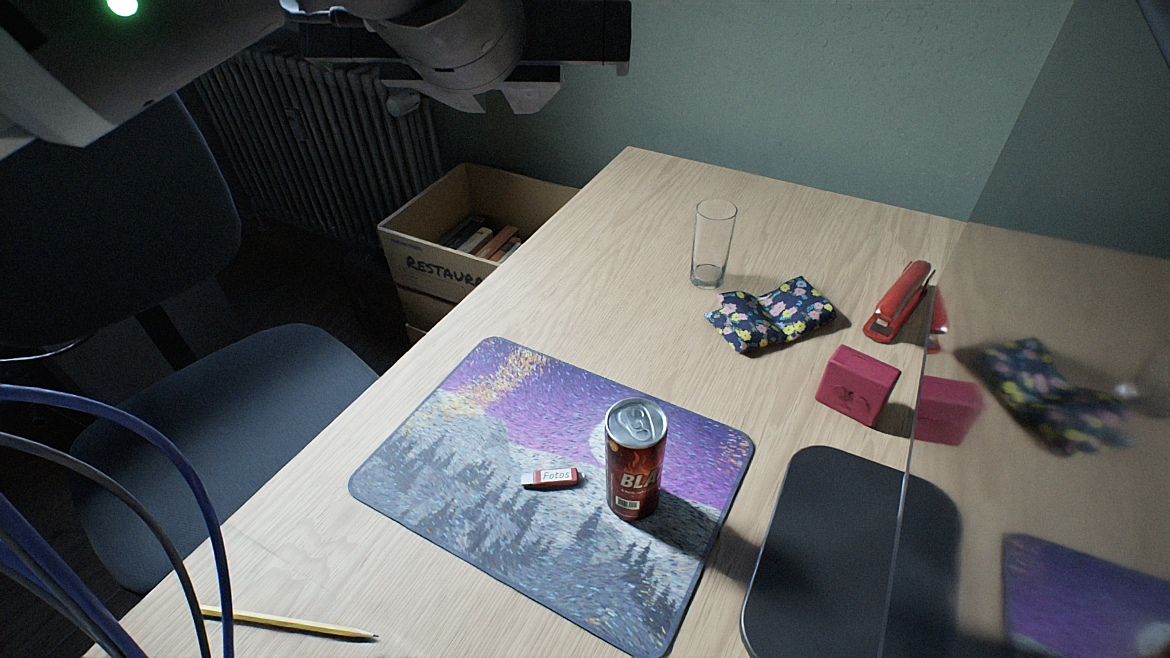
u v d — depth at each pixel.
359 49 0.271
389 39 0.213
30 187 0.810
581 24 0.267
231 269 2.127
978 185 0.949
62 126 0.123
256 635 0.506
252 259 2.167
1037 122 0.417
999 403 0.301
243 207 2.327
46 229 0.843
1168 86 0.230
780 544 0.540
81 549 1.366
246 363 1.073
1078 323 0.239
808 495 0.575
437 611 0.517
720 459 0.618
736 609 0.512
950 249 0.874
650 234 0.920
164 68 0.129
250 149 1.949
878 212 0.949
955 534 0.300
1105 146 0.274
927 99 0.910
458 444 0.640
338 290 2.025
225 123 1.936
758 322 0.740
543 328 0.773
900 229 0.914
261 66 1.660
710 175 1.047
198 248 1.004
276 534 0.573
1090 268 0.246
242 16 0.133
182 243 0.981
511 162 1.404
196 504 0.867
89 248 0.891
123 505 0.871
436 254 1.168
